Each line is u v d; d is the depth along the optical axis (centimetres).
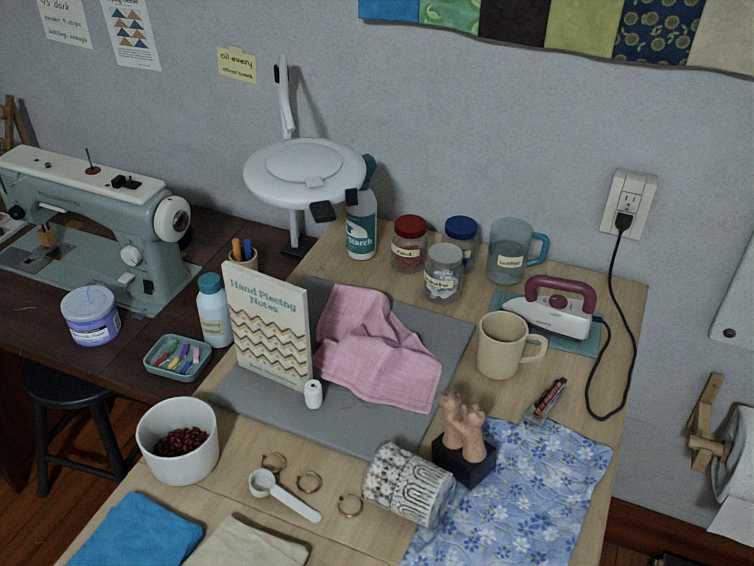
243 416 107.3
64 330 135.8
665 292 133.2
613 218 123.7
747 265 119.8
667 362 143.1
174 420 102.5
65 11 150.3
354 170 103.7
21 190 139.1
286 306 98.1
